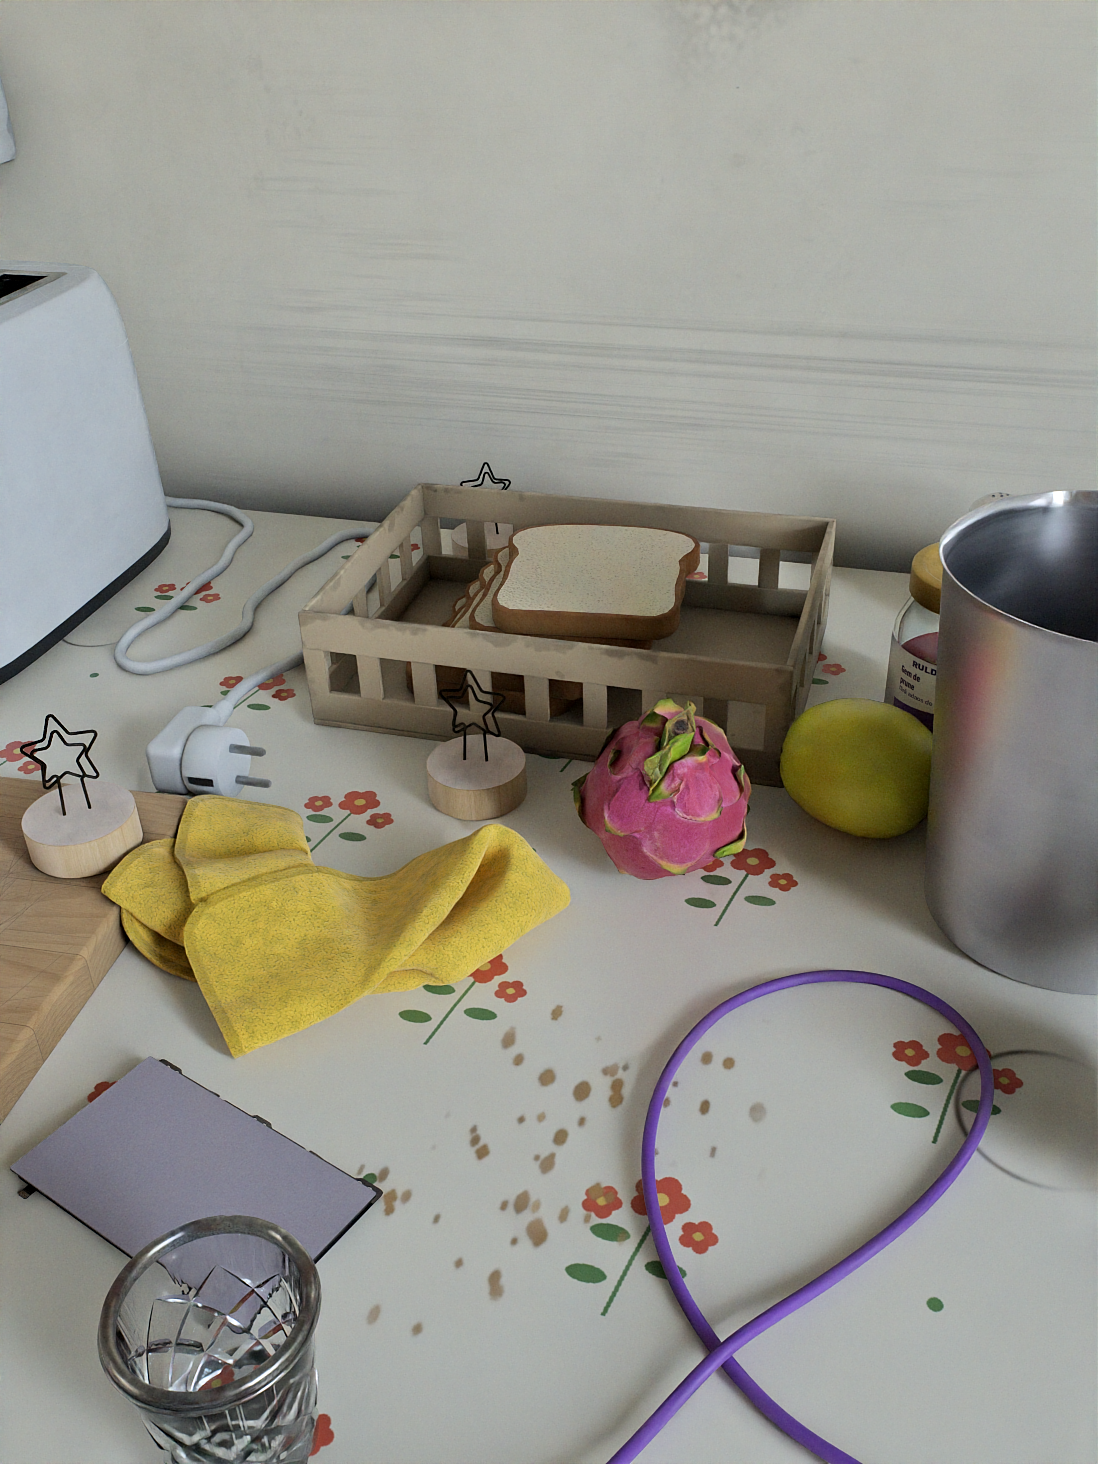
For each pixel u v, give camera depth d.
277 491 1.019
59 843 0.612
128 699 0.795
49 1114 0.535
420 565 0.884
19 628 0.804
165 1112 0.526
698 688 0.685
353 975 0.570
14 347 0.776
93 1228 0.483
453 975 0.583
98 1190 0.497
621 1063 0.549
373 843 0.674
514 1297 0.462
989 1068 0.534
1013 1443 0.416
